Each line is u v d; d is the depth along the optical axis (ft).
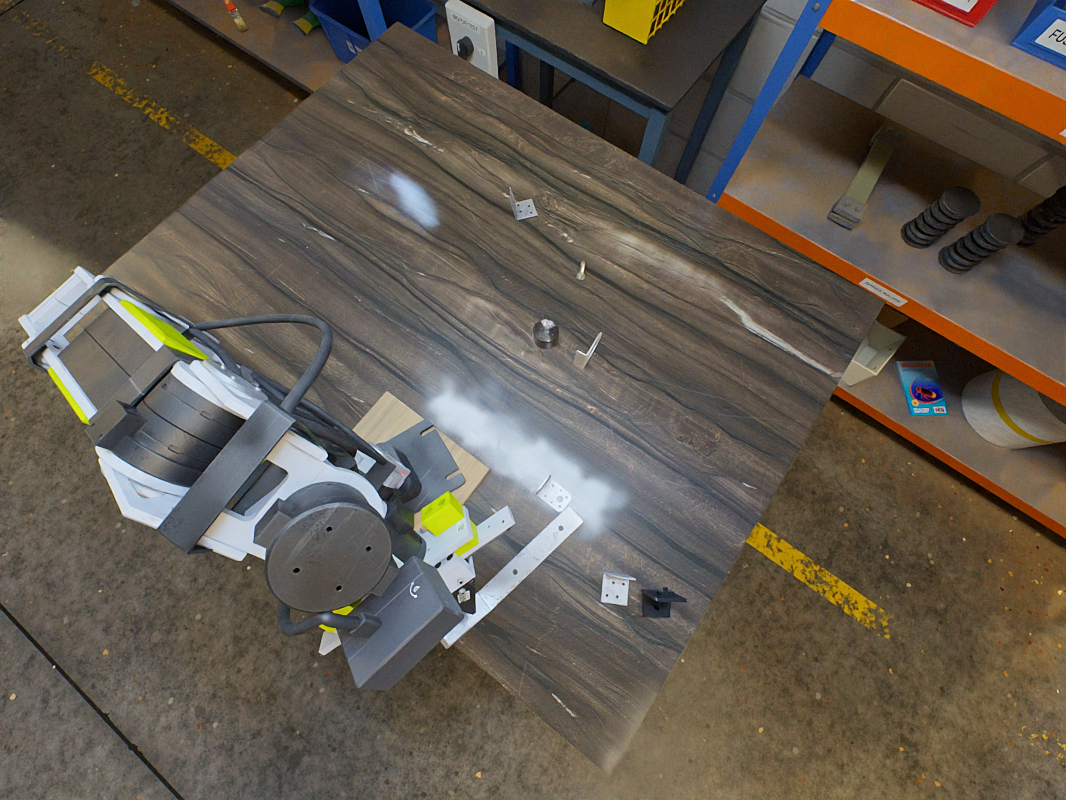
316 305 2.432
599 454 2.211
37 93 5.993
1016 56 2.030
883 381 4.384
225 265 2.499
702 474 2.186
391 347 2.365
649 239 2.565
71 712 3.974
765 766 3.893
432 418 2.257
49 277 5.207
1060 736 3.971
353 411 2.265
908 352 4.473
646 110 3.006
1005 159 3.419
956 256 3.144
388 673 0.805
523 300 2.449
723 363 2.352
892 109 3.600
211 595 4.253
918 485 4.590
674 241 2.562
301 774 3.855
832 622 4.221
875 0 2.127
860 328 2.414
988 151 3.442
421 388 2.302
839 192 3.415
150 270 2.487
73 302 1.125
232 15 5.238
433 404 2.278
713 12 3.072
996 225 2.908
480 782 3.847
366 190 2.648
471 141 2.757
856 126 3.599
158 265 2.496
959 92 2.154
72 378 0.916
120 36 6.297
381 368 2.331
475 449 2.214
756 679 4.082
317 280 2.476
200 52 6.221
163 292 2.449
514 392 2.299
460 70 2.921
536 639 1.976
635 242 2.559
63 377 0.920
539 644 1.970
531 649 1.964
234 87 6.045
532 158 2.723
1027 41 2.008
